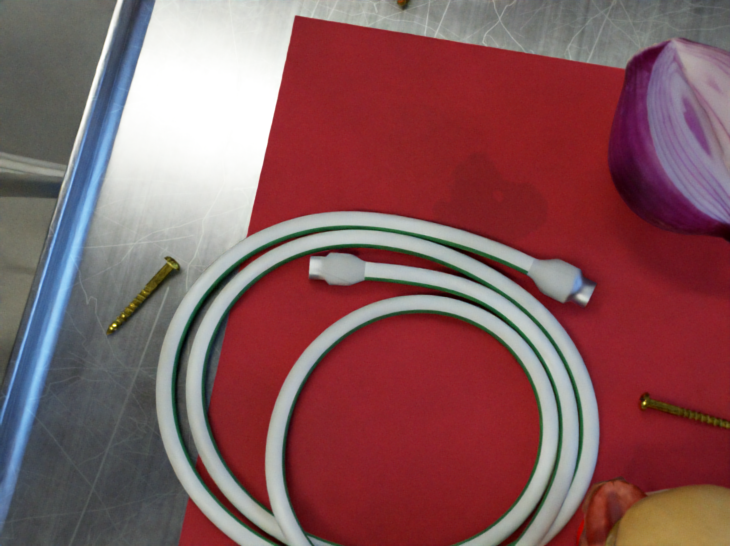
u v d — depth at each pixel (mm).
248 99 478
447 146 472
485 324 446
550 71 479
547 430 436
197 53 483
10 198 1350
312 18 486
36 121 1372
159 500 439
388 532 435
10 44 1397
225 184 469
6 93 1381
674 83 426
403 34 484
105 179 470
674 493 372
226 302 450
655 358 450
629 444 442
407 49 482
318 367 450
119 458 443
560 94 477
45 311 451
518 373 449
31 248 1335
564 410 438
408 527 435
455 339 452
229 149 473
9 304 1319
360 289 458
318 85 479
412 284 452
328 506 437
